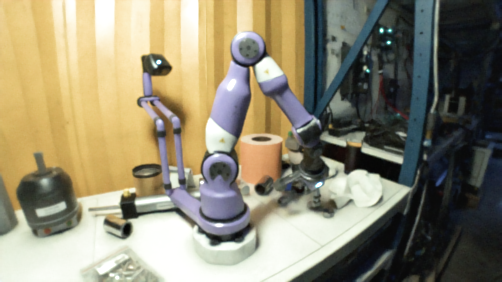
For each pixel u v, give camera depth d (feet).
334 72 4.089
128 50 2.494
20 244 1.433
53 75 2.085
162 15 2.684
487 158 6.027
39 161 1.518
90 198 2.217
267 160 2.639
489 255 4.488
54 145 2.278
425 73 2.105
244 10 3.255
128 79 2.579
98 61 2.399
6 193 1.564
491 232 5.229
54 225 1.509
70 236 1.575
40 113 2.133
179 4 2.778
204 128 3.250
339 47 4.049
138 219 1.940
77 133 2.328
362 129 4.190
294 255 1.548
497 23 5.179
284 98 1.390
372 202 2.136
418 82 2.193
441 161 4.924
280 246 1.654
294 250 1.601
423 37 2.044
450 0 4.406
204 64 3.053
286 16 3.706
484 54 5.508
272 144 2.613
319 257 1.506
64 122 2.224
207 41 3.001
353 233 1.738
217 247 1.444
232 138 1.380
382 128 3.286
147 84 2.266
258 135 3.004
